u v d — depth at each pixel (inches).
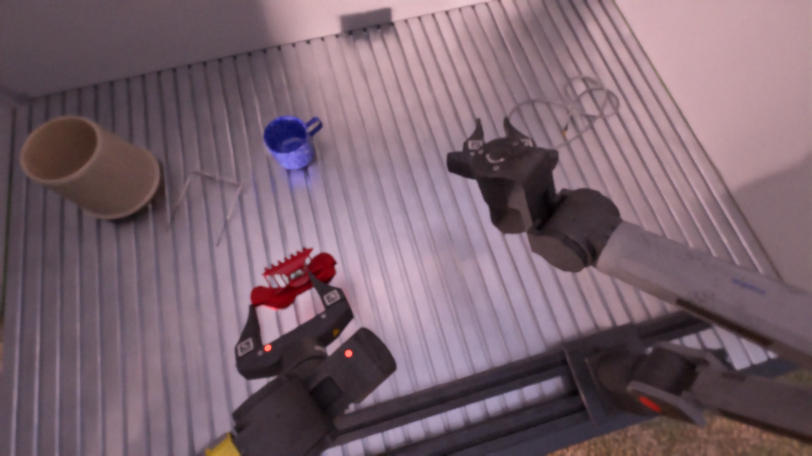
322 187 29.52
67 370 25.11
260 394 10.86
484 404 24.91
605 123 32.00
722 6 26.56
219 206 28.95
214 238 28.12
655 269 11.77
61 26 27.21
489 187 14.14
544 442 24.07
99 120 31.32
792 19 22.83
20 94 31.23
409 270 27.46
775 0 23.42
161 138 30.81
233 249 27.86
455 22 34.99
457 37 34.79
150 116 31.48
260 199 29.67
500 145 14.39
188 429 24.16
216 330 26.01
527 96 32.98
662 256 11.93
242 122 31.36
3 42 27.13
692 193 29.60
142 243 27.96
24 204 28.93
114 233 28.19
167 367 25.22
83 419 24.50
